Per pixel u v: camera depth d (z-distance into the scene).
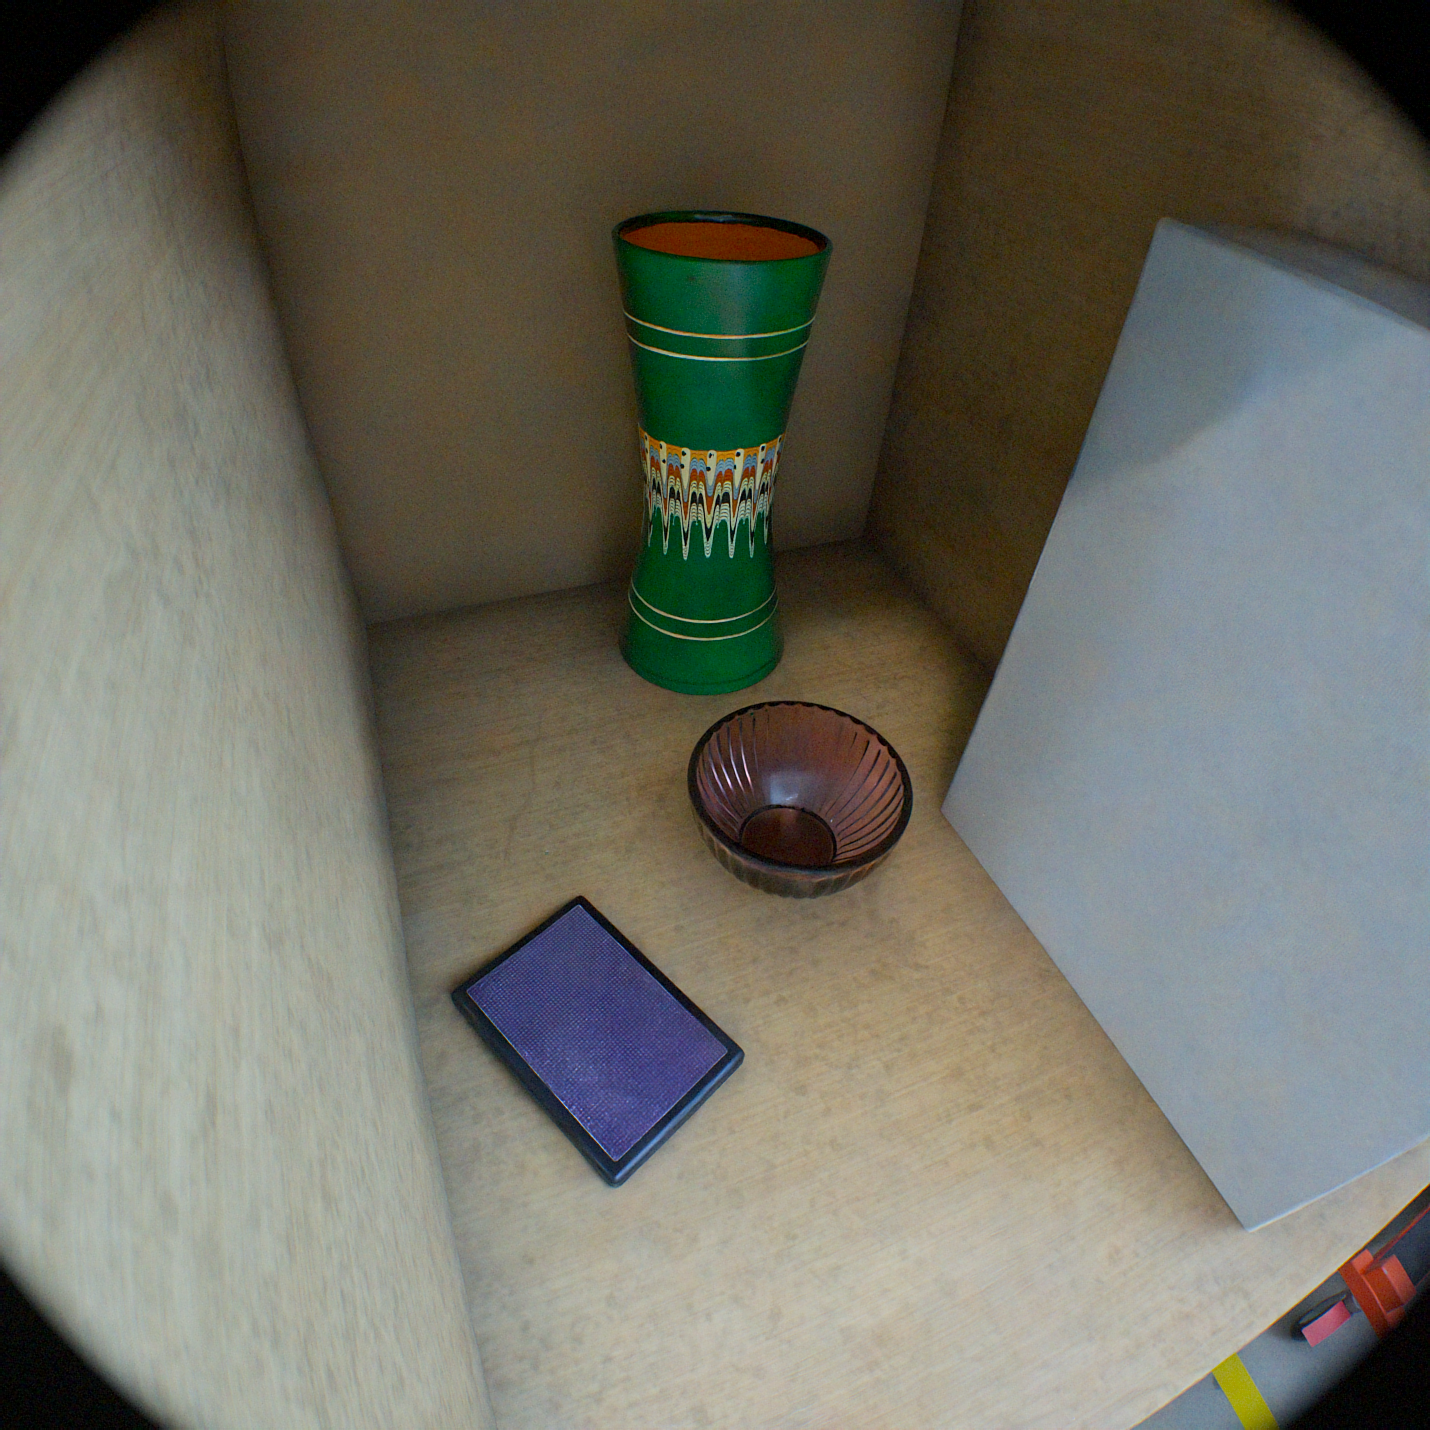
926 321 0.506
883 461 0.593
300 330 0.394
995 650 0.520
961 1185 0.301
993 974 0.370
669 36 0.364
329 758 0.285
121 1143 0.082
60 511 0.104
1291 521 0.219
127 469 0.135
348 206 0.364
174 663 0.143
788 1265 0.278
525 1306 0.262
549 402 0.475
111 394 0.132
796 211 0.450
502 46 0.342
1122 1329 0.262
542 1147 0.303
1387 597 0.197
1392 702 0.202
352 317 0.401
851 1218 0.291
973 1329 0.263
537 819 0.420
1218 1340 0.257
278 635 0.243
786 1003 0.354
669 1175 0.299
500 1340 0.253
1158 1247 0.284
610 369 0.475
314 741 0.264
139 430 0.145
